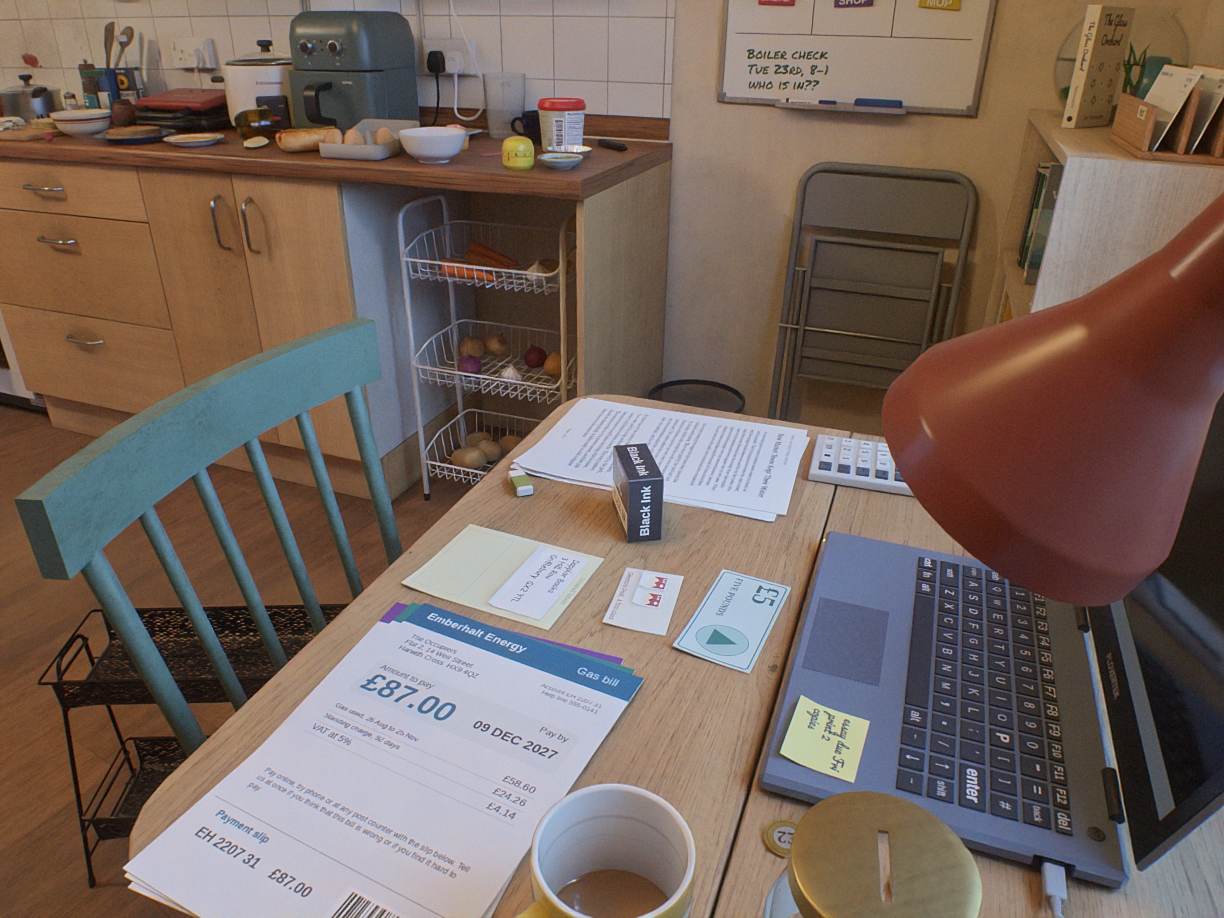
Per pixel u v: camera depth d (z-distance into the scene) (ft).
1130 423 0.939
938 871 1.159
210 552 6.861
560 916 1.262
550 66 7.131
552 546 2.678
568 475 3.072
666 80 6.848
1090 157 3.747
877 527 2.802
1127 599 2.091
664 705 2.069
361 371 3.113
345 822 1.738
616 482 2.798
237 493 7.708
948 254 6.681
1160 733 1.697
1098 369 0.948
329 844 1.690
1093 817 1.710
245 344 7.125
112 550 6.861
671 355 7.931
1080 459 0.957
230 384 2.612
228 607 4.324
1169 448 0.949
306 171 6.082
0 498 7.565
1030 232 5.713
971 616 2.290
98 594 2.175
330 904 1.572
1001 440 0.992
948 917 1.098
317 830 1.720
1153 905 1.591
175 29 8.271
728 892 1.621
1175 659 1.770
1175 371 0.914
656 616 2.371
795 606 2.422
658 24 6.681
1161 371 0.919
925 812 1.248
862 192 6.636
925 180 6.507
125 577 6.535
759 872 1.660
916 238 6.716
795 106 6.463
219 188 6.511
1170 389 0.923
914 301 6.711
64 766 4.869
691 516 2.853
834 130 6.585
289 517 7.355
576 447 3.273
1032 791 1.764
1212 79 3.761
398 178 5.841
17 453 8.346
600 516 2.847
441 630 2.294
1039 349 0.999
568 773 1.859
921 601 2.348
